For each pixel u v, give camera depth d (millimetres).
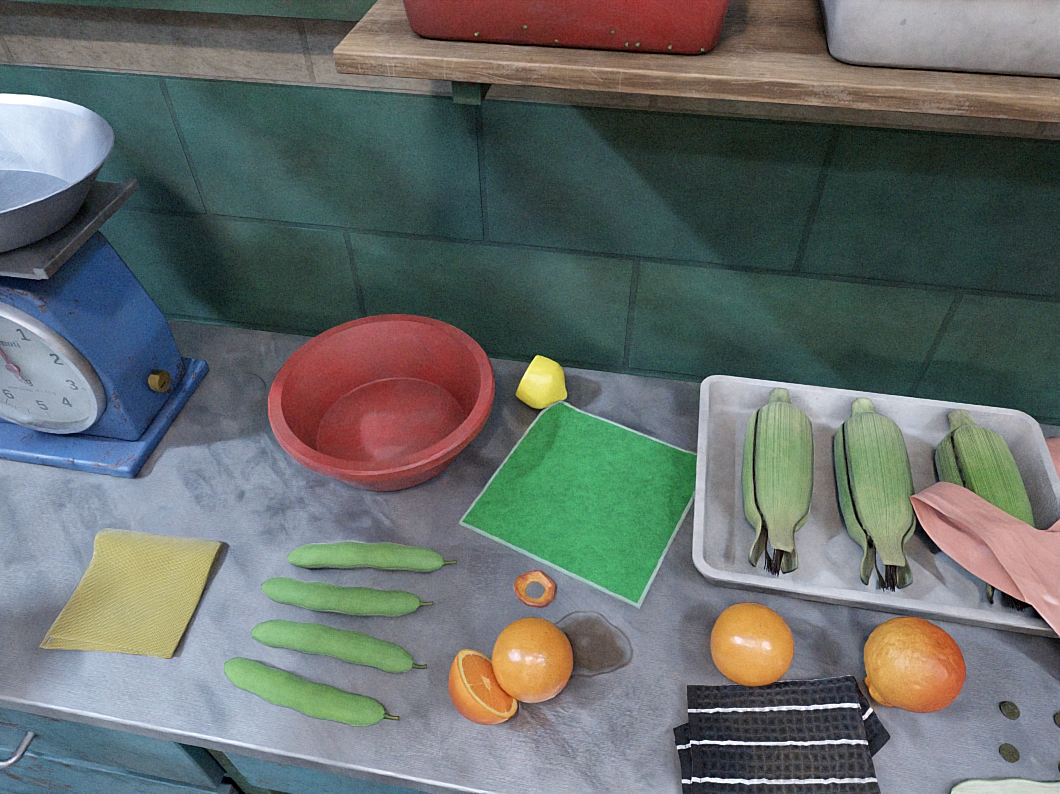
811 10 637
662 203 942
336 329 998
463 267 1069
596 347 1130
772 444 864
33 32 934
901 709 736
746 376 1116
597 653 778
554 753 712
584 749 714
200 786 893
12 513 908
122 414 917
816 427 980
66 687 761
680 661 771
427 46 596
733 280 1003
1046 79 542
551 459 952
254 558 861
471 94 613
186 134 998
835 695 719
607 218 971
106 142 787
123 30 910
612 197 949
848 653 775
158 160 1035
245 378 1061
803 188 894
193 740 734
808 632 791
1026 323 968
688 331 1077
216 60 916
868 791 674
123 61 939
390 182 993
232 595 829
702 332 1073
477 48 592
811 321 1026
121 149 1034
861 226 915
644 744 716
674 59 573
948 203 875
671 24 557
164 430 985
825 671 762
